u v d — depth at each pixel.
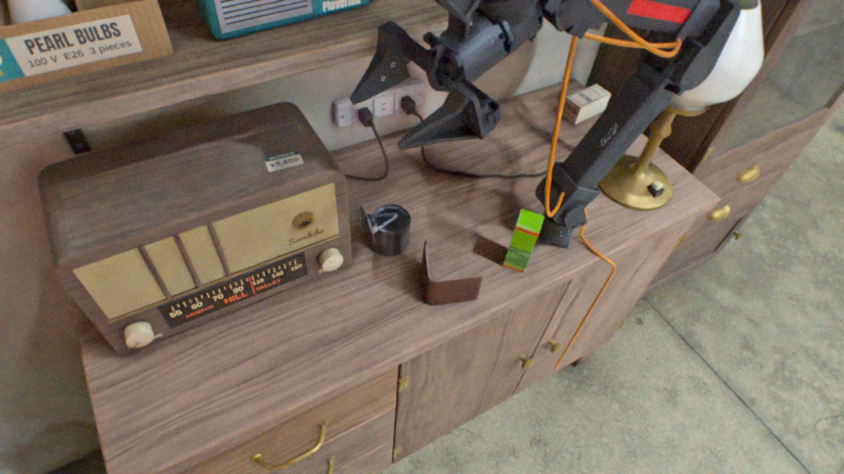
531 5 0.501
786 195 2.221
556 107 1.184
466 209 0.962
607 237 0.947
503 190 1.001
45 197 0.617
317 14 0.622
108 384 0.704
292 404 0.708
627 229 0.963
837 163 2.395
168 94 0.533
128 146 0.674
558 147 1.095
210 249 0.660
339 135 1.017
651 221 0.981
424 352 0.832
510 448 1.453
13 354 0.980
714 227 1.554
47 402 1.126
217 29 0.568
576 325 1.188
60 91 0.508
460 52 0.505
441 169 1.015
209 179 0.648
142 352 0.737
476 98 0.468
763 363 1.688
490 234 0.928
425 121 0.492
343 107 0.945
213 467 0.735
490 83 1.132
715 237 1.681
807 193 2.241
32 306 0.925
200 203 0.622
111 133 0.777
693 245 1.607
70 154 0.766
